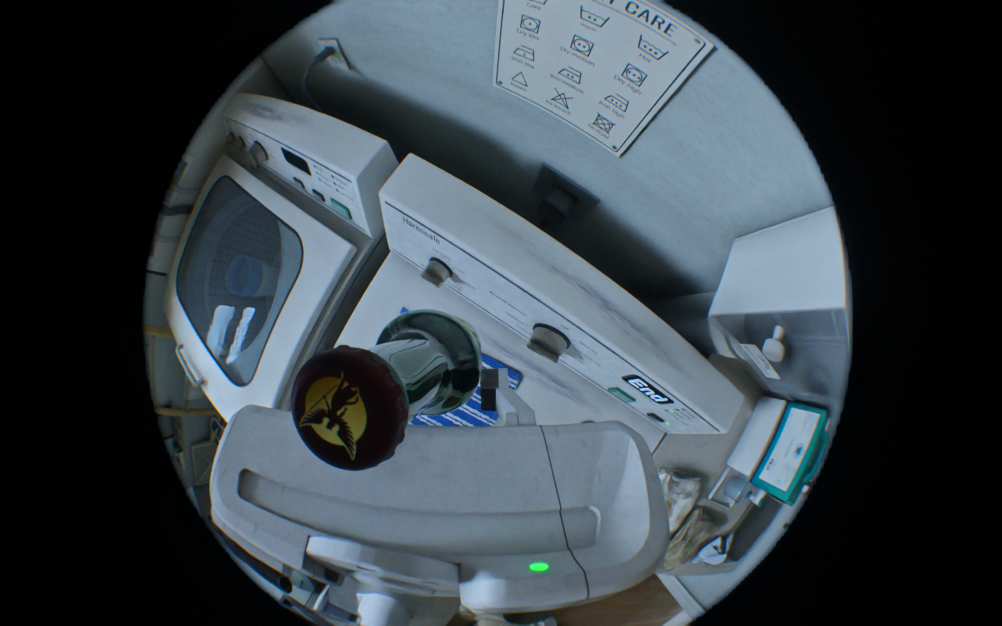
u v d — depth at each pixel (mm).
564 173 462
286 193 531
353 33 285
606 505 86
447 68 339
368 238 541
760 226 258
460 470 100
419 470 99
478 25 230
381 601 520
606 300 391
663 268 532
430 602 556
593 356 449
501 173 589
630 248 553
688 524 558
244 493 75
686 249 426
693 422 443
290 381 529
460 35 258
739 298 261
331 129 373
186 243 477
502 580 59
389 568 58
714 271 417
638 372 410
